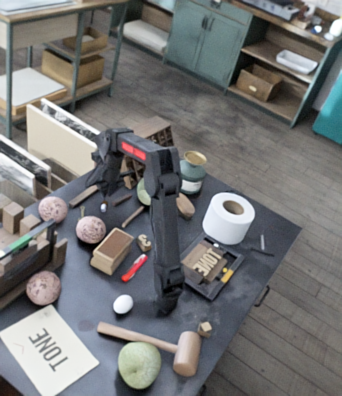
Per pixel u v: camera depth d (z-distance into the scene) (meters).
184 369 1.080
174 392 1.067
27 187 1.801
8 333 1.077
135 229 1.460
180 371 1.089
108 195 1.482
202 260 1.393
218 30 4.247
